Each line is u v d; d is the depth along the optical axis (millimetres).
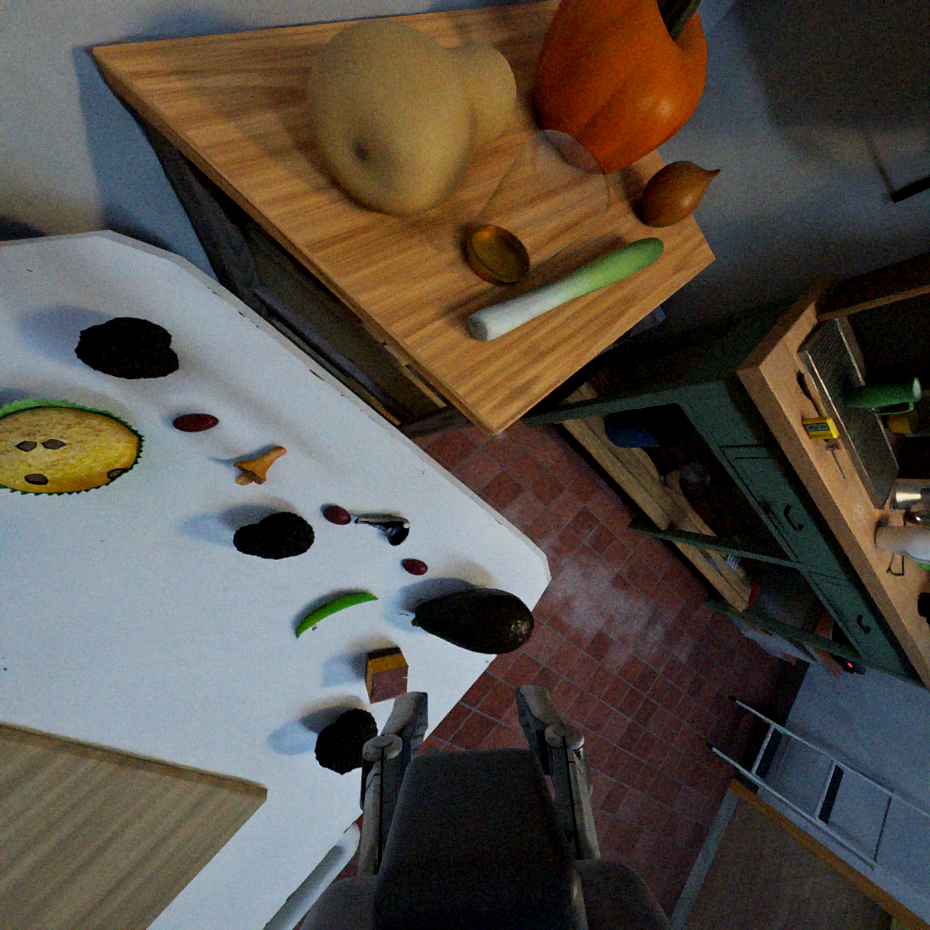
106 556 217
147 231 335
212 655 242
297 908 287
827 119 658
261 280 458
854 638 1314
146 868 215
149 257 229
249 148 227
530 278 334
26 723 200
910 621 1031
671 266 440
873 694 2106
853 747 1974
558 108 307
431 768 52
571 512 1542
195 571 238
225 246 358
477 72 228
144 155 272
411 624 309
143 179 288
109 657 217
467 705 1288
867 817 1756
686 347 1152
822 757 2005
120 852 209
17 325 201
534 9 341
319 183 247
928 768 1780
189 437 237
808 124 676
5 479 175
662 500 1545
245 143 226
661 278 430
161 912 218
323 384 278
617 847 1646
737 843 2140
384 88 178
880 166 667
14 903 189
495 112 255
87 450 187
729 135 748
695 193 367
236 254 379
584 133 315
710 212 876
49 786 196
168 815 220
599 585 1617
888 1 536
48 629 205
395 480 304
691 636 1949
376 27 173
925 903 1498
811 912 2609
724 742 2090
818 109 655
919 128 610
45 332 206
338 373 643
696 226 467
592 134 313
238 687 248
